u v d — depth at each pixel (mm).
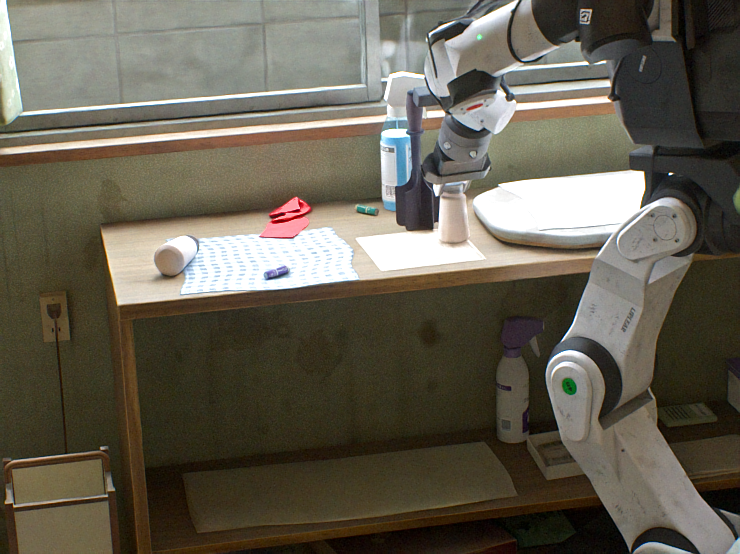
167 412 3686
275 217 3510
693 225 2864
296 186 3586
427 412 3803
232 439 3734
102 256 3521
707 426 3792
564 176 3693
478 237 3357
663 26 2724
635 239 2924
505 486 3552
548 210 3385
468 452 3701
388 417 3789
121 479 3713
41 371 3604
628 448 3105
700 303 3849
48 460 3273
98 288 3572
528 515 3856
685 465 3603
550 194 3478
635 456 3106
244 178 3560
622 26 2617
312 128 3503
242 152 3542
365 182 3612
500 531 3591
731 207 2824
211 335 3651
